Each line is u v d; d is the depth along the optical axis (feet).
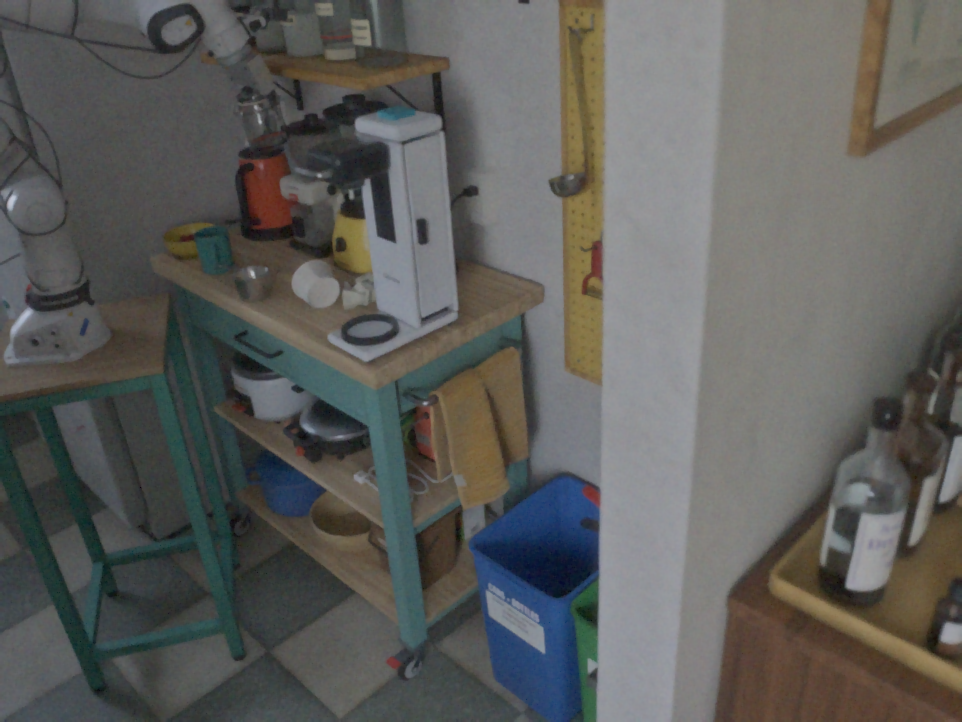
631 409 3.093
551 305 6.330
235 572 8.138
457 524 7.405
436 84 6.251
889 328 4.095
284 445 7.185
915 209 3.833
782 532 3.909
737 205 2.632
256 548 8.418
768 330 3.088
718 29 2.286
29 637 7.545
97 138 6.819
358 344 5.404
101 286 7.232
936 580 3.513
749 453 3.325
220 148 7.609
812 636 3.342
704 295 2.665
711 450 3.063
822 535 3.796
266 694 6.875
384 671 7.012
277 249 7.170
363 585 7.085
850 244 3.397
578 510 6.861
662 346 2.871
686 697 3.706
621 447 3.209
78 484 7.368
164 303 6.672
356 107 6.126
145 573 8.194
